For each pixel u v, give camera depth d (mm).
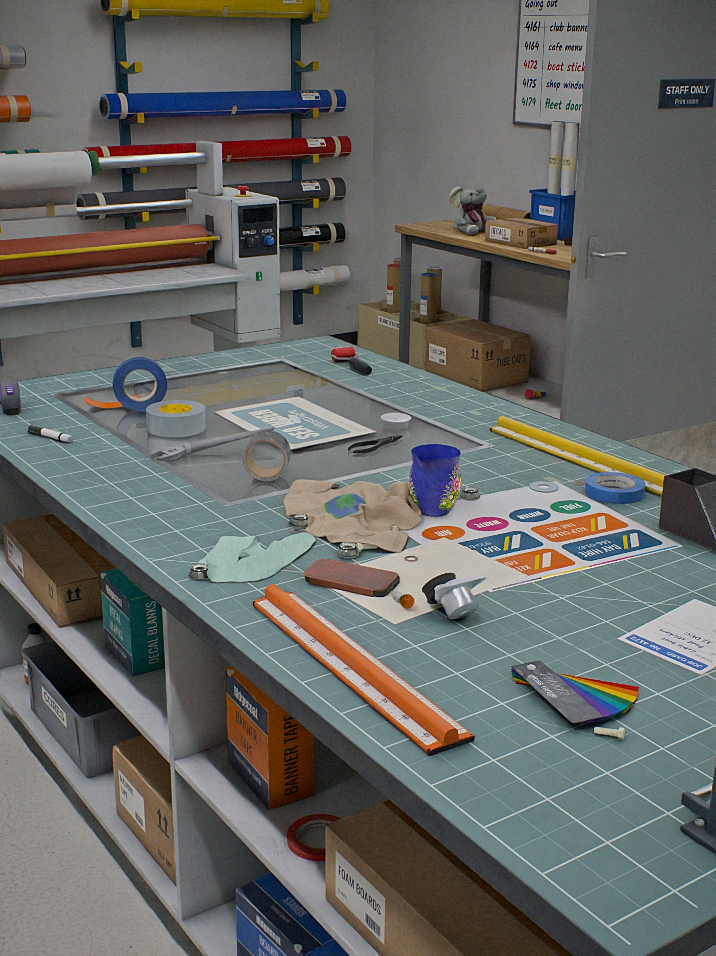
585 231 4360
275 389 3155
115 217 5999
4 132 5707
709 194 4642
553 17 5531
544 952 1597
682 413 4937
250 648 1807
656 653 1802
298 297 6866
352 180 6876
